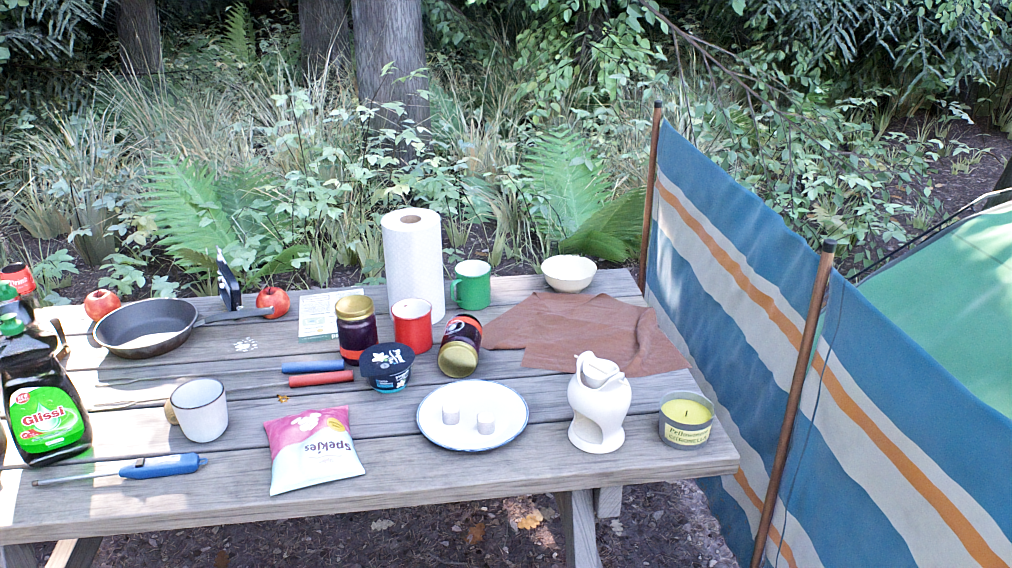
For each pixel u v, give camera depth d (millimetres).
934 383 1061
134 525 1116
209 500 1133
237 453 1228
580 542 1270
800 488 1488
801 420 1462
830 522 1386
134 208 3756
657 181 2255
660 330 1556
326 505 1145
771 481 1569
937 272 1942
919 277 1986
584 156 3629
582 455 1216
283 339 1539
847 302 1275
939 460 1067
